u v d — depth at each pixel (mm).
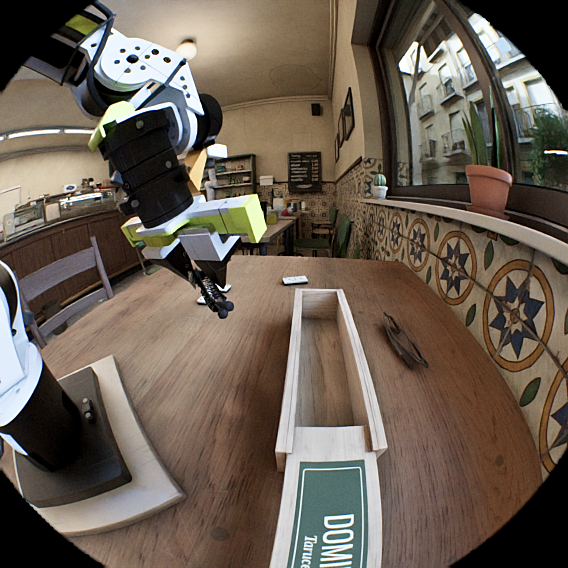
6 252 690
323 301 276
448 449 88
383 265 509
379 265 509
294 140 3147
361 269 484
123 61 54
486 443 71
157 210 146
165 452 110
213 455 116
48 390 66
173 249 213
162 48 70
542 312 94
